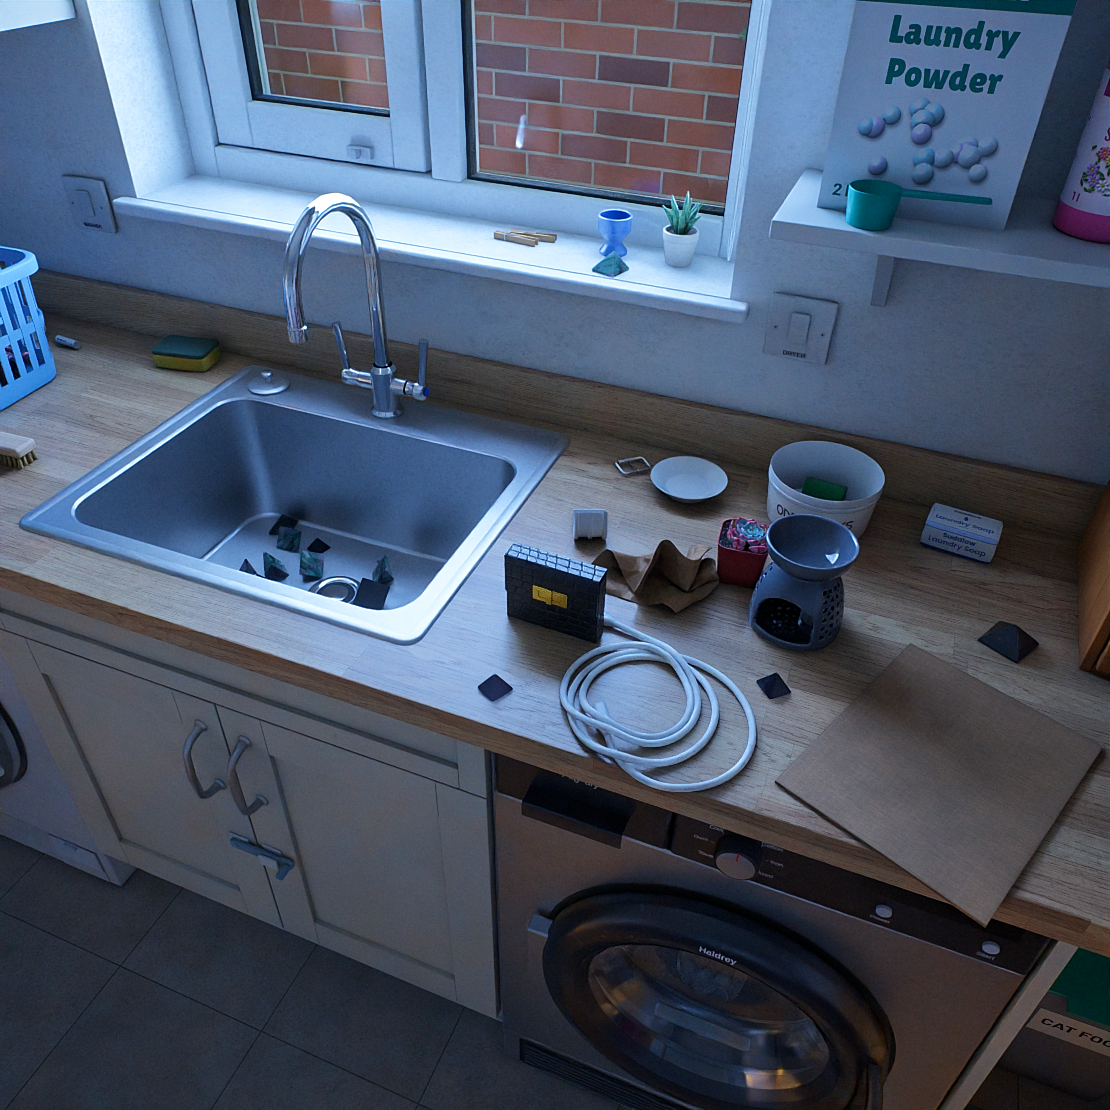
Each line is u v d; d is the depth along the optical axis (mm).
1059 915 808
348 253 1396
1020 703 995
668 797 916
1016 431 1204
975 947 937
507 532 1223
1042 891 821
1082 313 1094
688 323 1287
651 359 1341
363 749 1149
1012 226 959
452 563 1165
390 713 1011
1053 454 1203
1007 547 1221
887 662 1045
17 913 1744
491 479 1396
